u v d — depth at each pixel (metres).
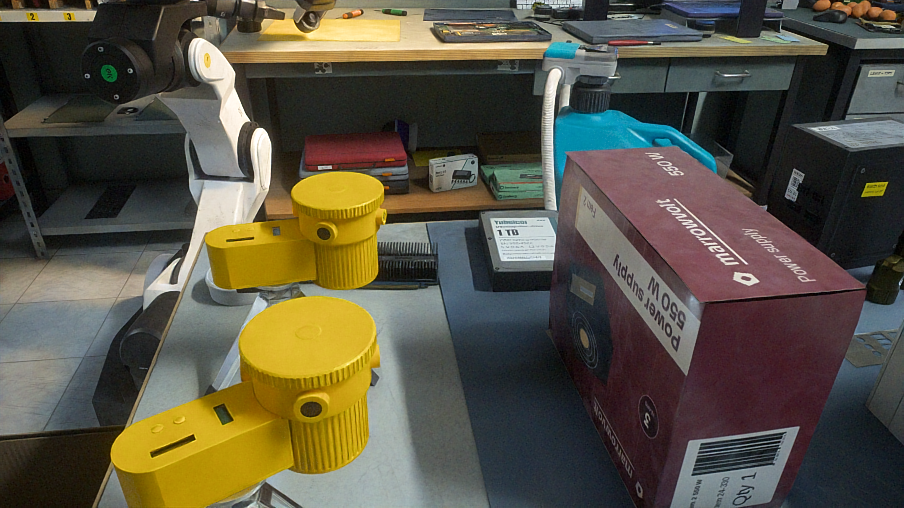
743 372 0.375
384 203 2.136
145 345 1.322
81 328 1.908
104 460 0.883
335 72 1.829
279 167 2.387
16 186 2.110
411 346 0.610
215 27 1.959
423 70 1.862
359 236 0.504
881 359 0.602
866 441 0.513
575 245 0.532
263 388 0.334
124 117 2.137
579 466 0.485
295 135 2.586
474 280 0.710
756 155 2.605
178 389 0.552
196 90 1.448
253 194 1.644
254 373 0.326
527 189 2.176
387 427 0.518
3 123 2.008
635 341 0.432
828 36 2.077
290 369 0.322
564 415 0.531
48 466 0.875
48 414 1.600
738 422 0.396
